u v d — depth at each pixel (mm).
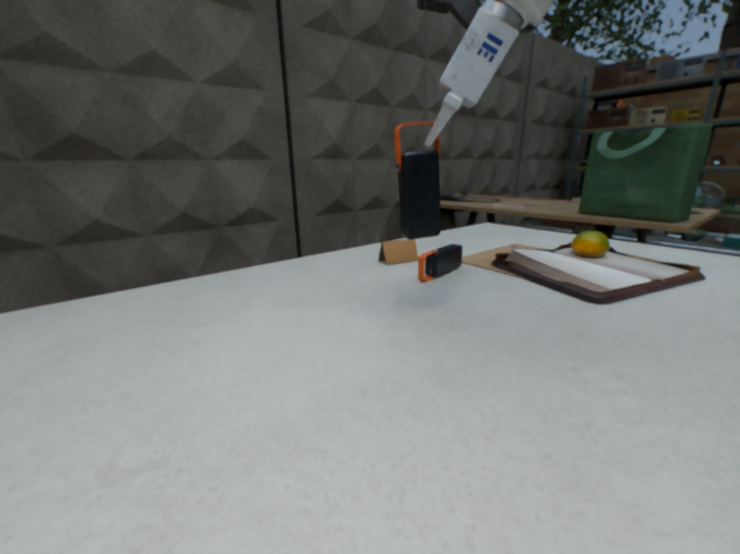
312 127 1749
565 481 271
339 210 1969
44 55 1103
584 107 3598
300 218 1833
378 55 1894
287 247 1814
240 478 279
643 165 1214
